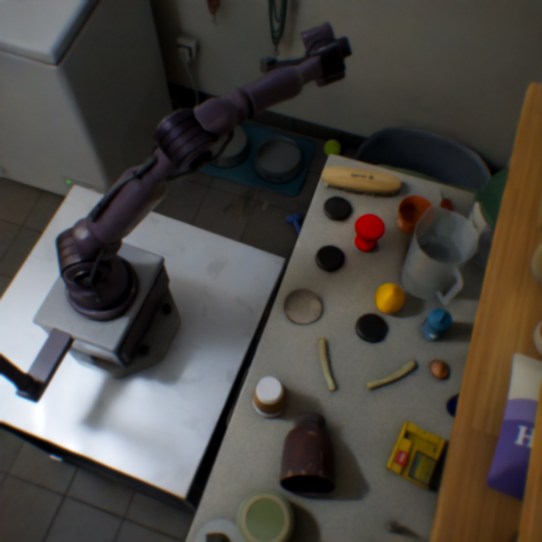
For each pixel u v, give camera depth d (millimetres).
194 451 1211
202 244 1411
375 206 1357
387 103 2255
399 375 1180
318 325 1237
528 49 1870
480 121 2180
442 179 2406
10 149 2200
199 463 1204
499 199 1188
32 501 1947
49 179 2304
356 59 2125
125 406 1250
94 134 1979
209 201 2421
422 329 1219
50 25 1673
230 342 1308
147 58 2187
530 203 926
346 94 2286
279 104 2460
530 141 975
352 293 1267
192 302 1348
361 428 1148
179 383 1270
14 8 1700
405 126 2326
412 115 2265
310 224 1338
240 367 1290
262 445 1135
